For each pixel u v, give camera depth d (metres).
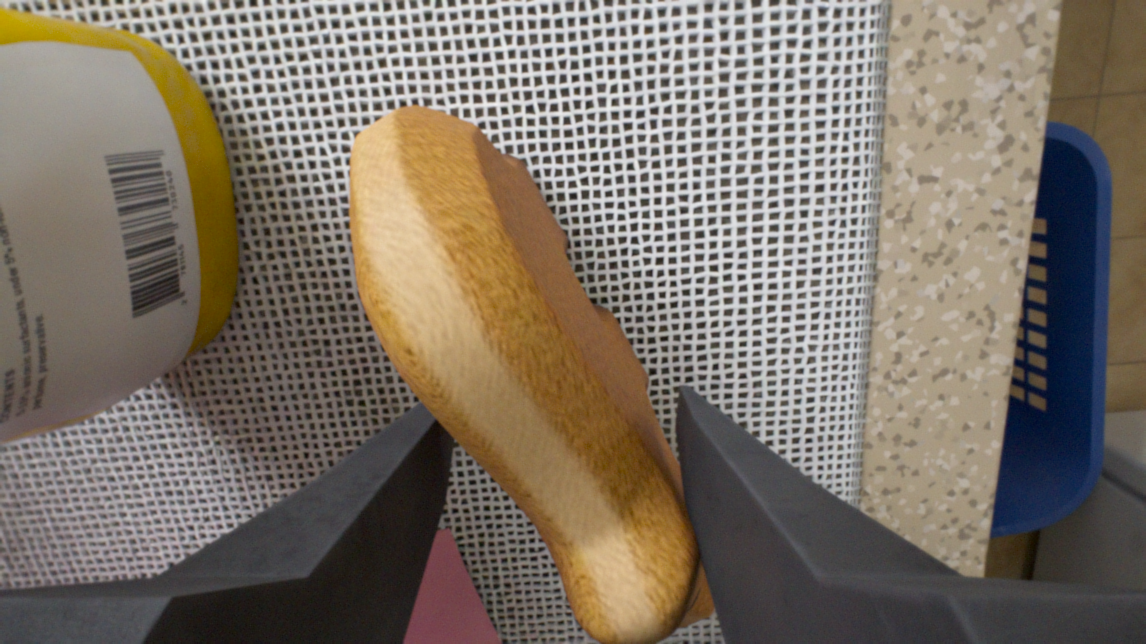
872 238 0.163
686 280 0.168
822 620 0.071
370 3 0.147
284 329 0.170
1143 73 0.996
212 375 0.175
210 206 0.145
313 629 0.072
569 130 0.156
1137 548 0.988
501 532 0.190
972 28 0.149
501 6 0.147
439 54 0.149
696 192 0.159
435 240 0.089
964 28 0.149
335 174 0.159
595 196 0.161
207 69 0.150
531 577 0.195
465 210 0.093
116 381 0.124
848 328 0.171
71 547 0.193
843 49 0.149
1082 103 1.009
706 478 0.106
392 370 0.174
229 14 0.148
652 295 0.169
